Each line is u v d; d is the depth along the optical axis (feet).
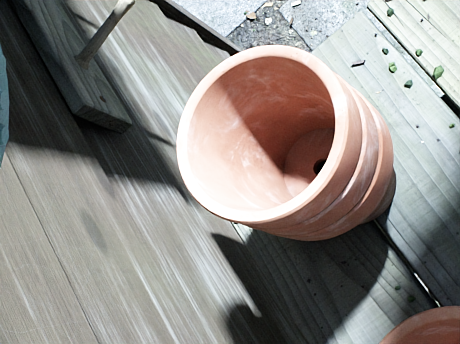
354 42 1.947
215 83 1.516
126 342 1.597
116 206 1.959
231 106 1.577
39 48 2.264
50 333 1.393
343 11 4.910
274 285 1.919
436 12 1.852
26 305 1.401
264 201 1.591
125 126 2.300
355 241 1.836
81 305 1.580
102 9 3.178
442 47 1.826
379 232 1.837
